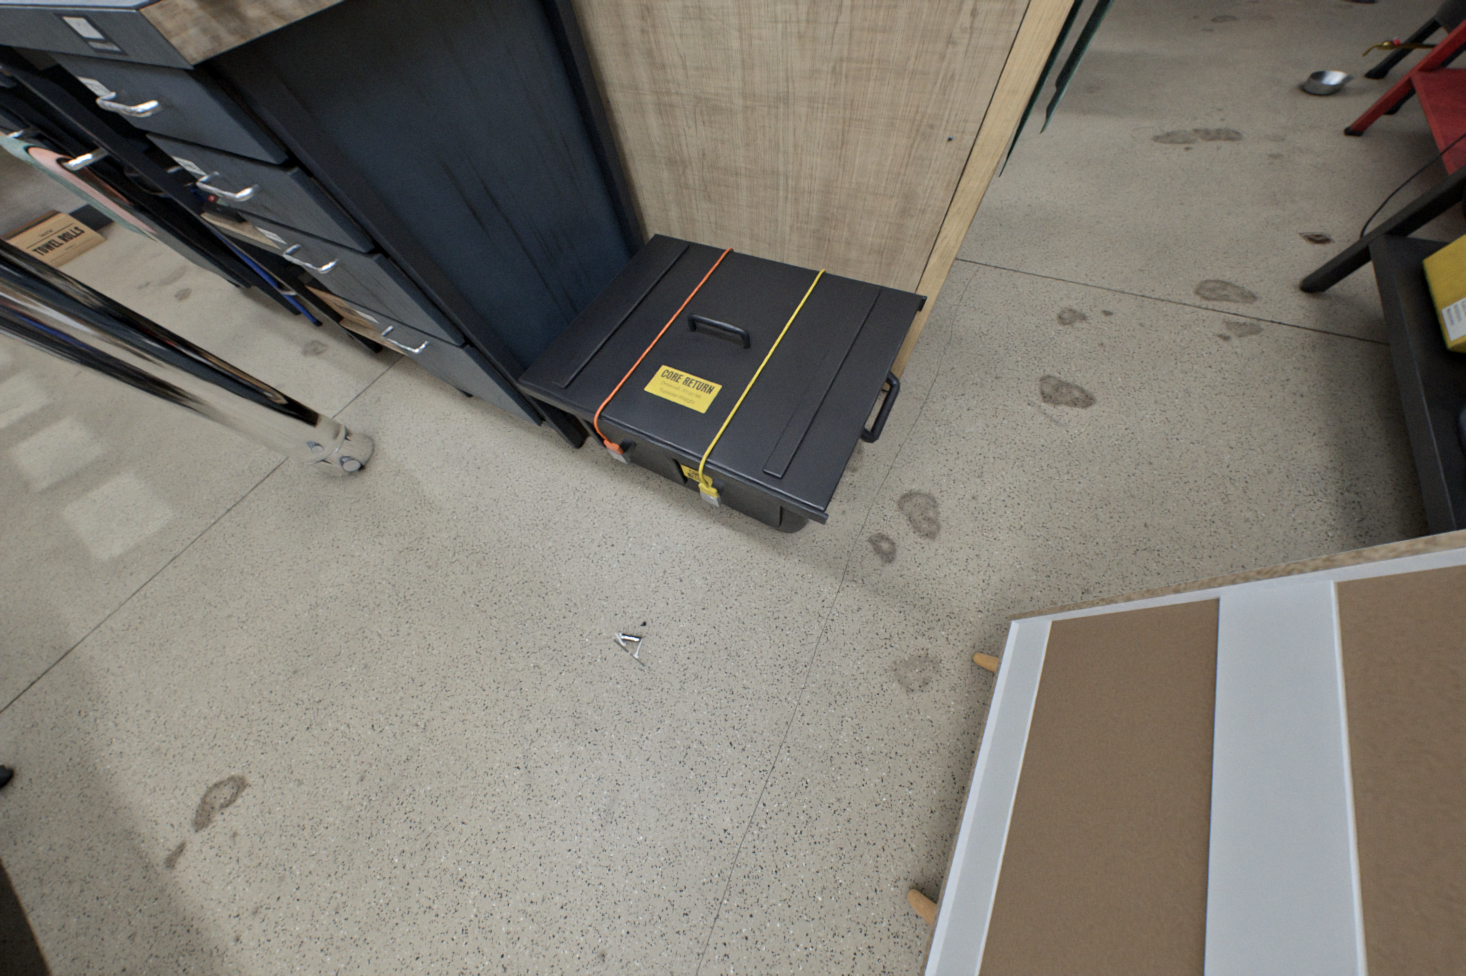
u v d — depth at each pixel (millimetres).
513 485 1143
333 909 739
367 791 822
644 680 864
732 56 665
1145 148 1572
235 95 454
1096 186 1494
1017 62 521
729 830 730
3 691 1015
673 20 662
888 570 917
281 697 932
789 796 744
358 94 526
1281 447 952
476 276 752
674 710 831
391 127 567
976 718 768
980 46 526
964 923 502
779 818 730
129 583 1128
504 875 735
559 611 956
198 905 763
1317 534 855
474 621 967
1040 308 1241
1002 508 956
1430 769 226
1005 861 489
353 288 801
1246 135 1541
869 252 832
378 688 917
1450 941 198
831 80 629
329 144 499
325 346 1548
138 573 1141
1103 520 917
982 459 1022
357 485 1205
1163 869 328
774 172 789
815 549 959
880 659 834
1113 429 1022
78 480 1347
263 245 972
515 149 724
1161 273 1254
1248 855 280
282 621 1022
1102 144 1617
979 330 1226
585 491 1107
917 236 760
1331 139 1473
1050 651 584
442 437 1259
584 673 884
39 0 433
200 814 836
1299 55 1772
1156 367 1094
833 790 741
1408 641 256
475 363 829
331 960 706
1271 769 289
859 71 604
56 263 2119
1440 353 829
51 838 845
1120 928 339
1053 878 418
